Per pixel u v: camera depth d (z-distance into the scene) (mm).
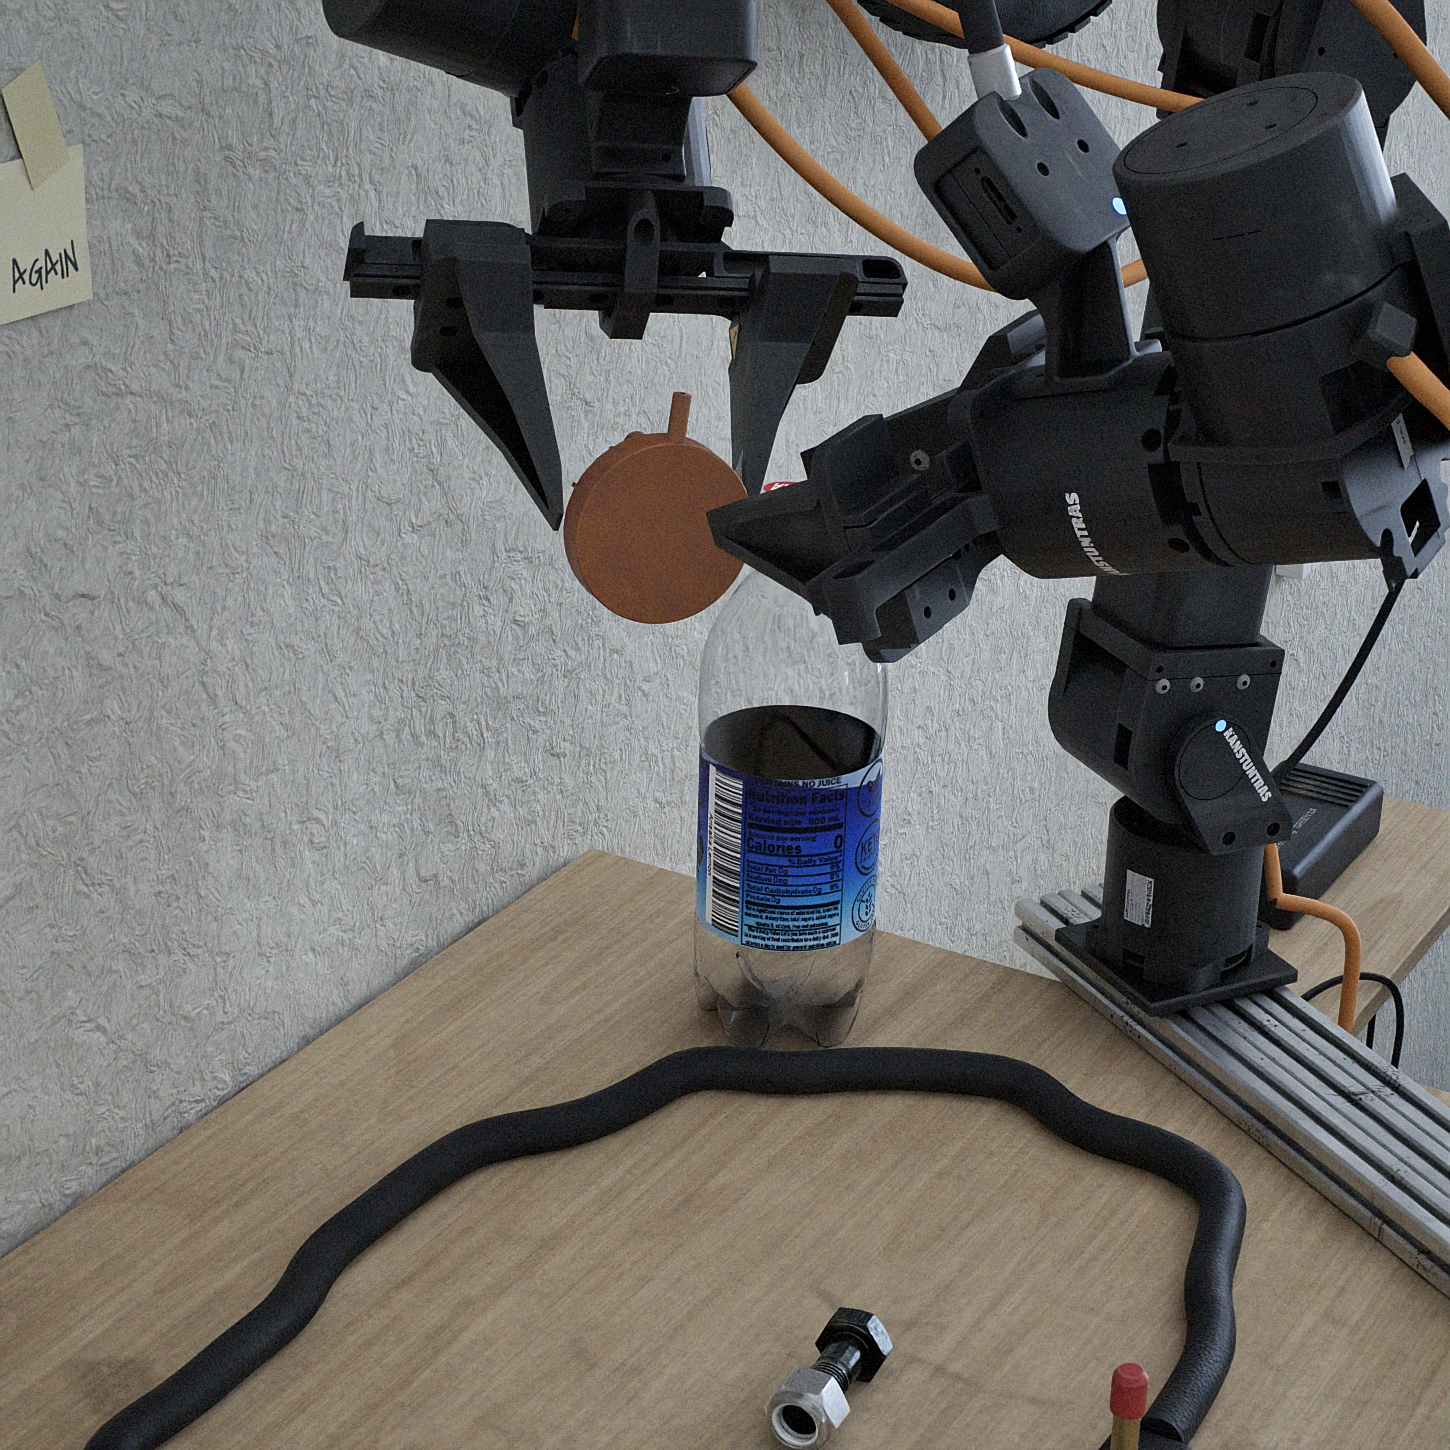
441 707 1305
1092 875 2011
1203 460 802
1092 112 843
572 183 972
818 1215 1164
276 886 1232
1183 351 793
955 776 1785
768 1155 1200
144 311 1086
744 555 910
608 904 1380
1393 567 809
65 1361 1072
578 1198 1170
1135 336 1869
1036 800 1899
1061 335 835
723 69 937
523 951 1340
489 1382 1068
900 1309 1112
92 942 1140
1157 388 823
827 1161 1197
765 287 977
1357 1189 1162
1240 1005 1271
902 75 1064
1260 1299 1123
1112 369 834
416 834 1311
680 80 949
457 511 1283
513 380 957
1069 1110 1206
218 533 1150
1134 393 826
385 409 1223
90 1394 1056
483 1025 1283
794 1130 1217
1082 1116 1202
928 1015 1299
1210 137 783
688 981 1320
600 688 1415
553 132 997
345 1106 1224
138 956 1165
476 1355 1081
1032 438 842
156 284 1088
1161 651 1200
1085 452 831
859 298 1006
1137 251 1842
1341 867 2134
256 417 1154
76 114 1034
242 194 1118
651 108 977
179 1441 1035
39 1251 1130
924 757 1741
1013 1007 1307
